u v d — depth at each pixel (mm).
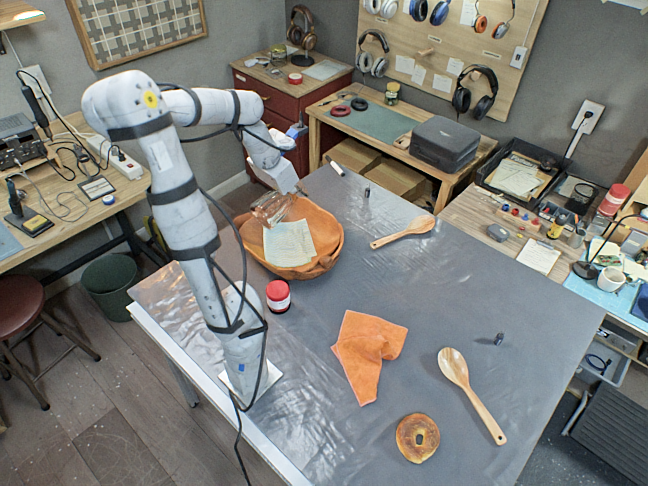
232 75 2369
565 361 1128
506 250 1478
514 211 1558
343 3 2131
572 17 1517
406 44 1979
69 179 1584
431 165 1796
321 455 954
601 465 1696
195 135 2385
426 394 1057
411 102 2169
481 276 1324
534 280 1318
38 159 1555
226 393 1048
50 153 1582
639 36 1419
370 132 1968
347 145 2344
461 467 943
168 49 2016
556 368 1113
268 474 1648
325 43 2345
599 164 1716
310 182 1629
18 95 1655
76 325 2088
